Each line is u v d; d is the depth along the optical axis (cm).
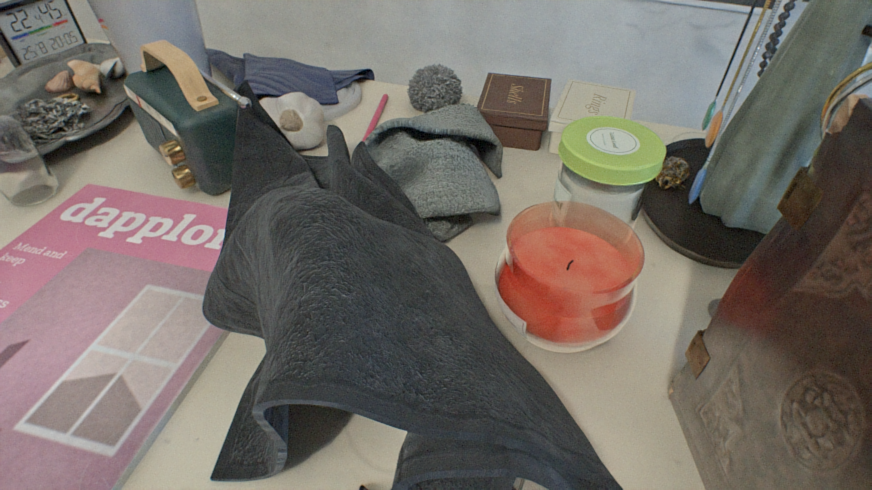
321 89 56.6
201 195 44.2
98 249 38.0
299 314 18.4
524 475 16.6
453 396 18.2
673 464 27.0
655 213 42.2
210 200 43.6
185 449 27.2
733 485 23.7
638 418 28.9
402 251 24.2
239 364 31.3
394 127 40.9
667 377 31.0
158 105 40.7
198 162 40.9
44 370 30.1
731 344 23.6
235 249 27.4
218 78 61.9
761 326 21.4
